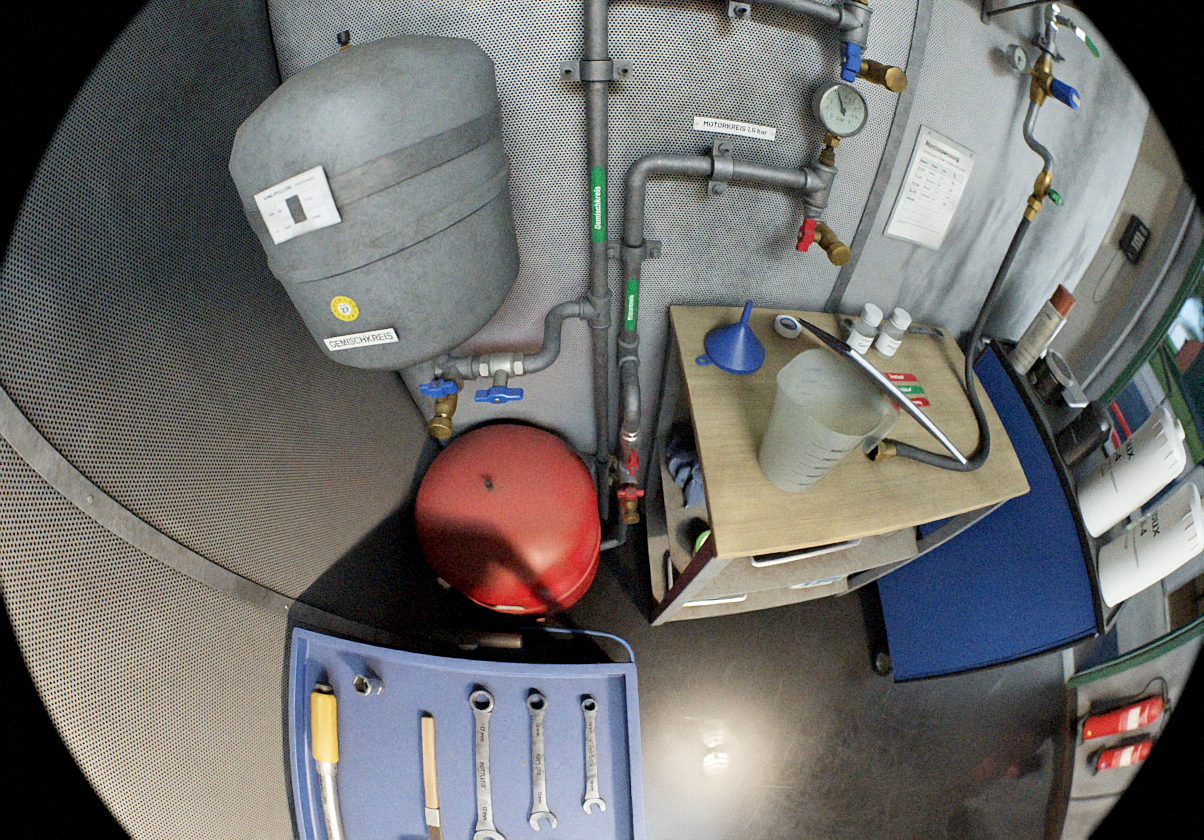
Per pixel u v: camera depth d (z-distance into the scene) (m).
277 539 0.392
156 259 0.173
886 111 0.351
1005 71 0.190
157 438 0.203
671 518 0.870
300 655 0.335
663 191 0.514
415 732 0.316
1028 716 0.689
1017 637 0.446
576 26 0.301
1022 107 0.227
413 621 0.768
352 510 0.599
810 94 0.360
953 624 0.677
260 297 0.360
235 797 0.141
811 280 0.646
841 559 0.799
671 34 0.311
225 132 0.205
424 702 0.339
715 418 0.555
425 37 0.189
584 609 1.213
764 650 1.116
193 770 0.109
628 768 0.307
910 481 0.492
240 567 0.310
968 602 0.641
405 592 0.757
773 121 0.406
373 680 0.325
